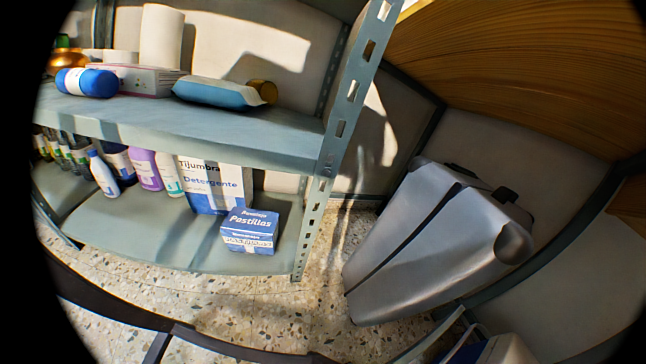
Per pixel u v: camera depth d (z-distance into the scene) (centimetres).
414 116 66.0
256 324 24.7
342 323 33.4
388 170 81.7
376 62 13.2
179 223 28.9
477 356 15.9
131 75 9.0
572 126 14.6
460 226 15.0
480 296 29.6
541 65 11.1
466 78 29.3
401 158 79.7
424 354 27.1
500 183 38.8
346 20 33.3
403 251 22.7
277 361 14.7
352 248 63.0
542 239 23.3
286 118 31.8
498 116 38.2
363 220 84.1
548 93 14.3
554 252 17.0
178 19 14.7
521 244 8.7
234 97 20.0
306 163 17.7
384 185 88.4
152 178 28.4
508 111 30.8
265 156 15.3
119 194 19.1
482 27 12.9
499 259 10.2
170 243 23.1
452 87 39.0
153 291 15.1
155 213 25.6
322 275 46.6
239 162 14.4
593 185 13.4
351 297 34.6
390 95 56.1
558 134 20.8
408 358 18.2
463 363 16.3
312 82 44.3
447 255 15.4
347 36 37.8
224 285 29.3
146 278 15.9
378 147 69.7
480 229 12.7
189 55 25.0
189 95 16.5
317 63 41.3
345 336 29.9
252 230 30.4
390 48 33.0
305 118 39.9
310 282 42.6
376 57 12.9
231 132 15.2
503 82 21.5
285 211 54.9
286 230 47.4
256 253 34.6
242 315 25.0
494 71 20.3
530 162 30.6
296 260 31.3
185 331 10.7
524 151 32.6
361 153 68.4
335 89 48.2
